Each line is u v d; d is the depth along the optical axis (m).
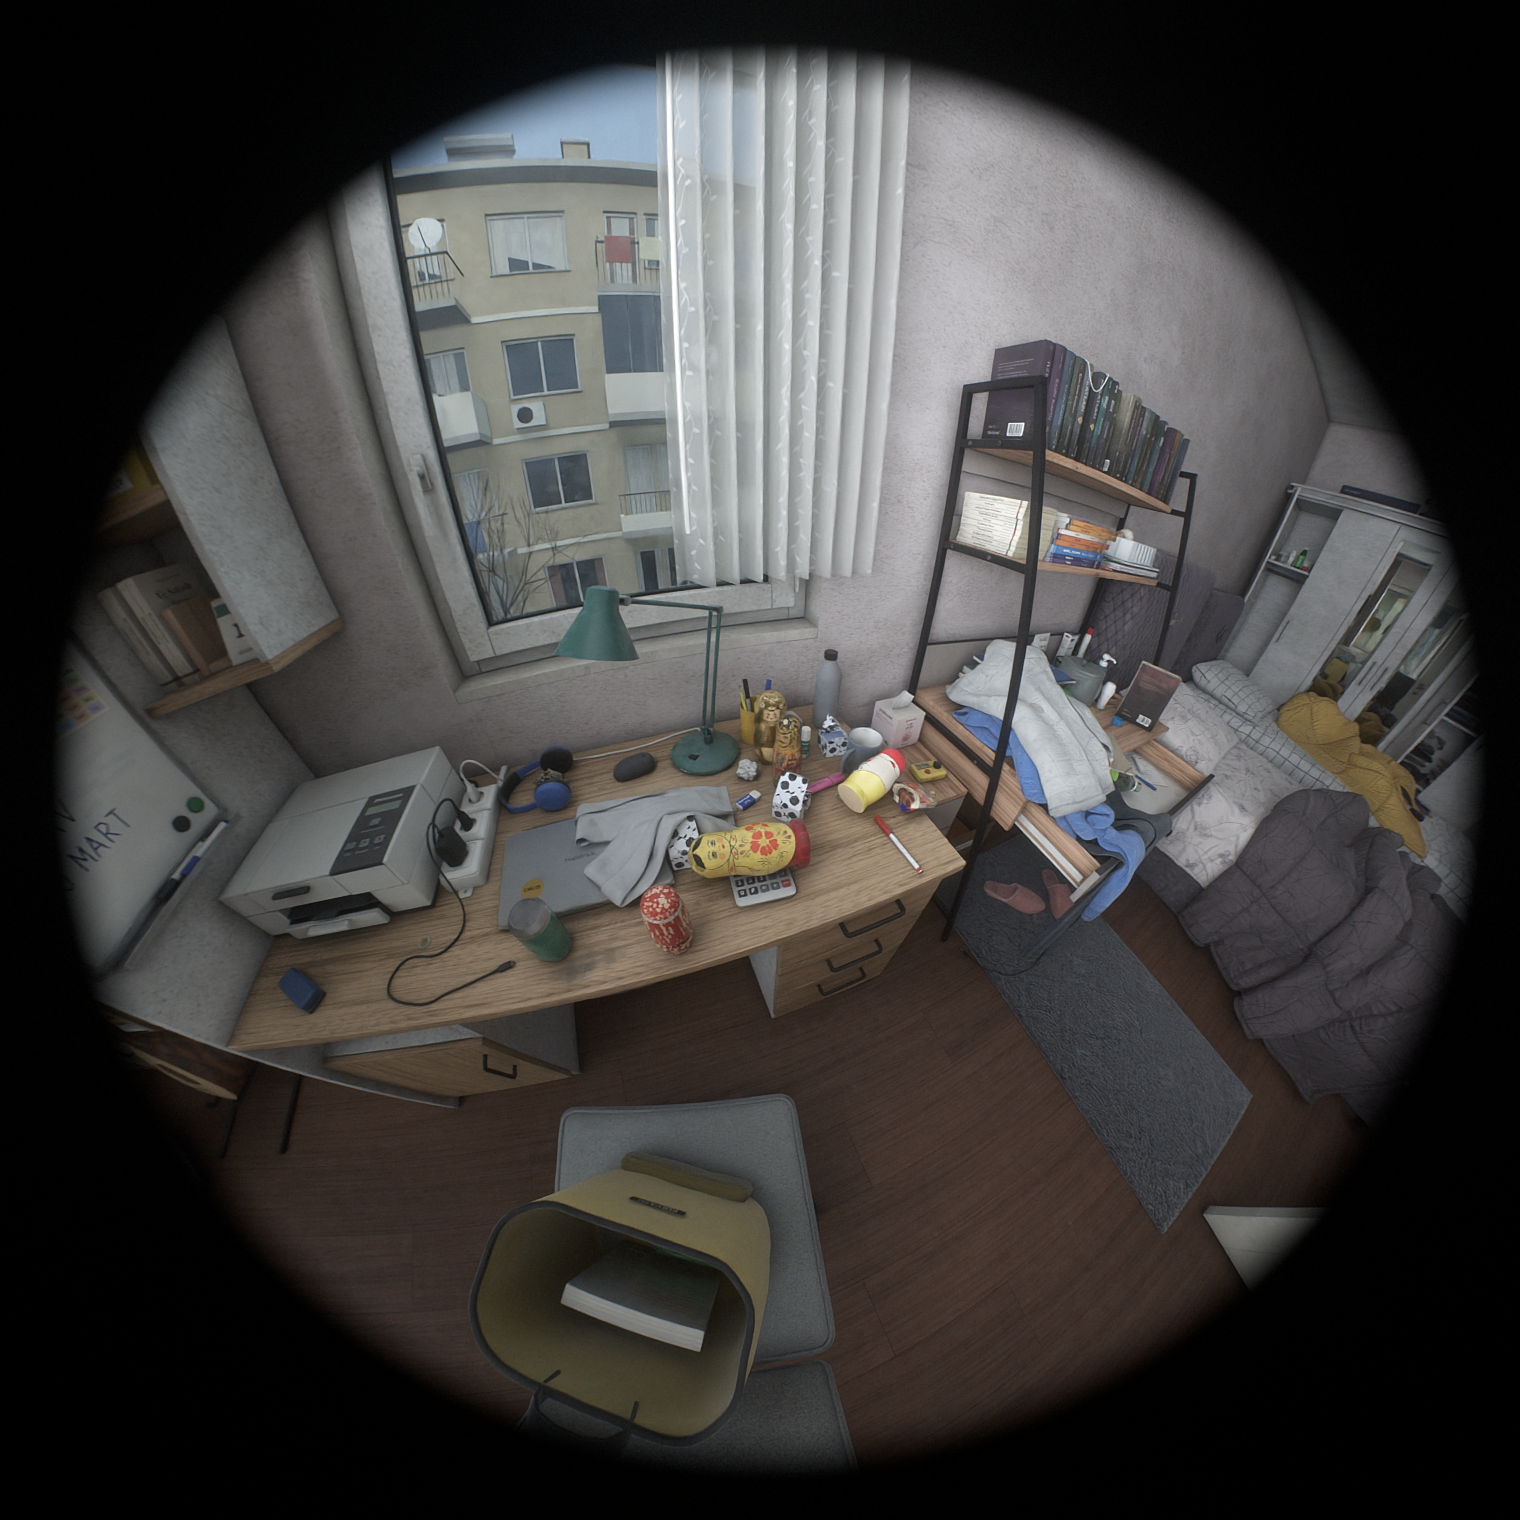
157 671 0.282
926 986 1.145
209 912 0.333
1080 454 0.670
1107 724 1.076
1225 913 0.882
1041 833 0.858
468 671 0.778
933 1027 1.036
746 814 0.773
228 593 0.279
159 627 0.259
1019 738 0.833
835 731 0.948
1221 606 1.507
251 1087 0.600
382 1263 0.408
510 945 0.527
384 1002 0.416
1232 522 1.349
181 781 0.321
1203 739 1.116
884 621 1.028
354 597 0.517
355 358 0.331
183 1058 0.398
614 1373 0.152
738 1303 0.306
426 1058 0.532
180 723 0.329
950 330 0.566
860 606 0.972
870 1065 0.960
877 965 1.015
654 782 0.842
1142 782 1.058
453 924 0.541
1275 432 1.009
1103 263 0.477
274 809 0.517
